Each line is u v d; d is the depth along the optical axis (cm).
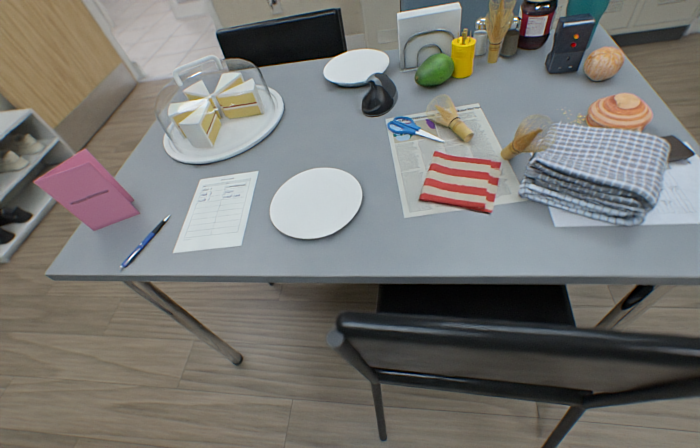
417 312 76.9
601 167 50.3
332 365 120.2
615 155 51.3
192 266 62.2
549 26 80.6
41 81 221.2
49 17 227.6
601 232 51.4
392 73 90.5
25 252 188.4
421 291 79.8
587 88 72.5
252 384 121.2
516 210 56.7
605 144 53.0
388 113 79.8
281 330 131.9
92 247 70.3
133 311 150.2
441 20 80.6
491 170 62.7
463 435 100.5
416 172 66.3
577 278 48.4
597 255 49.3
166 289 154.4
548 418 99.2
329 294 137.7
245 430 112.3
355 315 41.1
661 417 94.7
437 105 72.5
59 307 159.5
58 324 153.5
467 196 59.7
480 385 65.8
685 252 47.2
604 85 72.1
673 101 168.3
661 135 60.9
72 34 242.5
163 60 324.6
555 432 76.2
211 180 76.4
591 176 49.0
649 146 51.2
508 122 70.4
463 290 78.0
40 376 138.8
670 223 50.2
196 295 149.3
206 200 72.5
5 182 190.9
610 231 51.2
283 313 136.3
